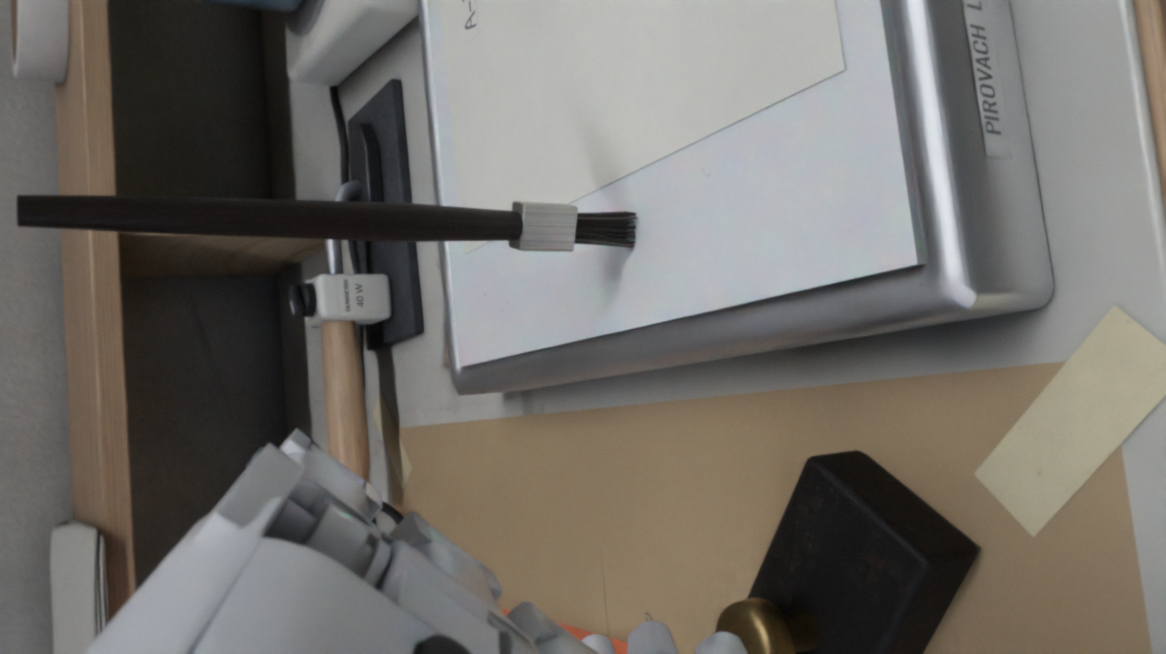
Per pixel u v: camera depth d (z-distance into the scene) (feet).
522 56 1.336
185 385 2.693
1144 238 0.778
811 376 1.086
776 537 1.008
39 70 2.275
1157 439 0.774
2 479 2.416
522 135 1.342
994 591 0.900
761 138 0.953
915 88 0.799
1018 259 0.809
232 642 0.173
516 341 1.377
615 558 1.418
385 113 2.044
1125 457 0.796
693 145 1.040
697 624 1.264
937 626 0.932
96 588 1.914
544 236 1.049
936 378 0.947
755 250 0.965
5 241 2.487
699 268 1.038
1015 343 0.876
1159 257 0.770
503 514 1.704
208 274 2.697
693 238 1.045
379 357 2.179
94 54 2.061
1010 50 0.852
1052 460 0.846
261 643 0.175
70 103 2.250
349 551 0.250
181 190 2.755
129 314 2.634
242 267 2.636
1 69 2.533
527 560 1.637
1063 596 0.843
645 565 1.357
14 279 2.488
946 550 0.874
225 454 2.730
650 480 1.342
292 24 2.137
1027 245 0.820
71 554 2.216
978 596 0.914
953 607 0.937
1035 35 0.852
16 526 2.420
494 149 1.411
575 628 1.510
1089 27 0.811
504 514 1.701
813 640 0.954
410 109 1.998
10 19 2.560
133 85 2.717
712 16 1.005
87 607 1.970
